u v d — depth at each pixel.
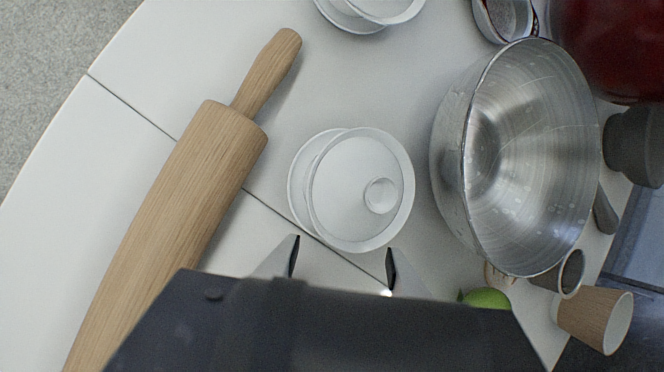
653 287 1.646
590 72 0.462
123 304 0.260
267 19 0.346
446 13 0.440
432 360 0.084
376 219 0.330
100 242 0.299
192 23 0.316
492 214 0.476
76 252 0.290
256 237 0.364
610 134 0.617
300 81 0.368
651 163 0.630
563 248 0.423
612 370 1.586
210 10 0.322
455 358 0.084
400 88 0.420
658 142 0.624
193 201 0.277
